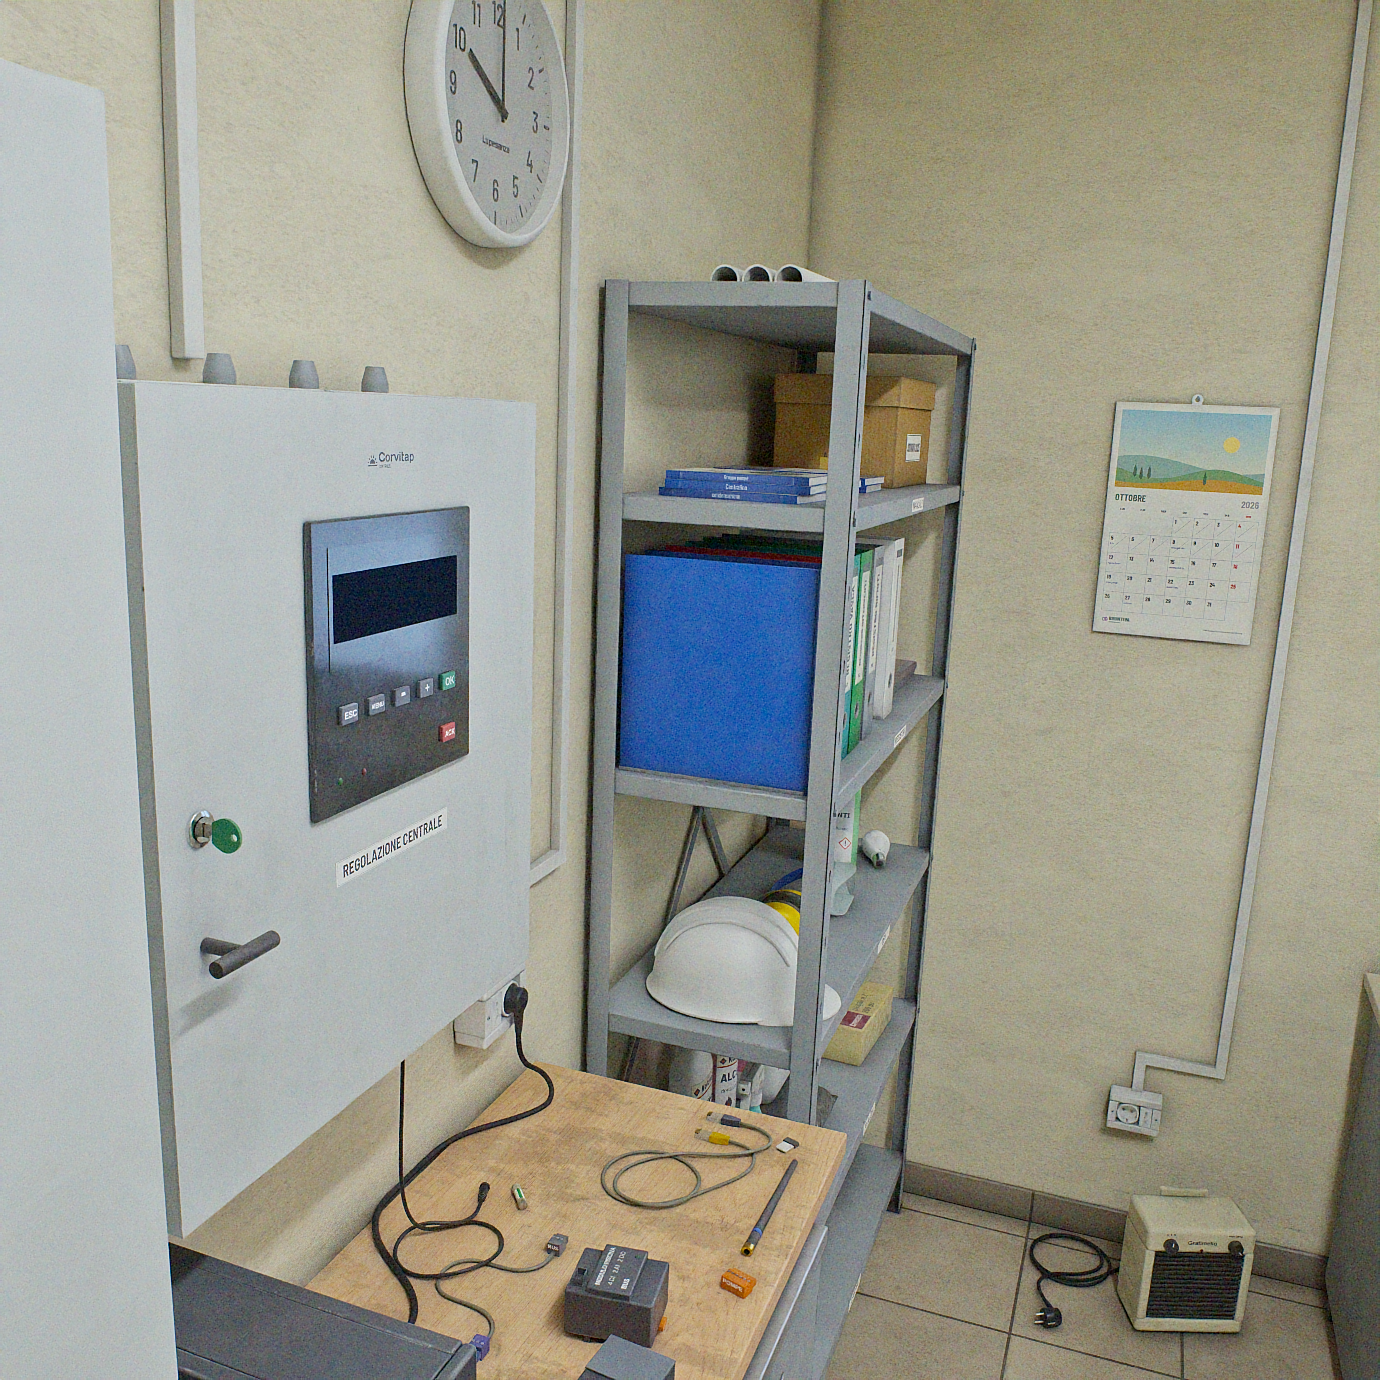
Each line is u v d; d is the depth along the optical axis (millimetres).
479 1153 1522
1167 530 2464
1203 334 2386
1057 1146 2794
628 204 1754
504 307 1464
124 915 582
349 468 904
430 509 1004
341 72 1137
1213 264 2357
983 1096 2834
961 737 2699
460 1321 1235
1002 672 2642
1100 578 2525
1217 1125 2657
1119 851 2625
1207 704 2508
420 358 1312
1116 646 2550
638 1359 1065
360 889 978
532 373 1546
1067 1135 2781
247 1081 871
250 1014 866
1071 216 2429
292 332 1116
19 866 522
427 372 1328
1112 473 2481
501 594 1139
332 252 1156
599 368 1725
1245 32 2265
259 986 872
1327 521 2370
